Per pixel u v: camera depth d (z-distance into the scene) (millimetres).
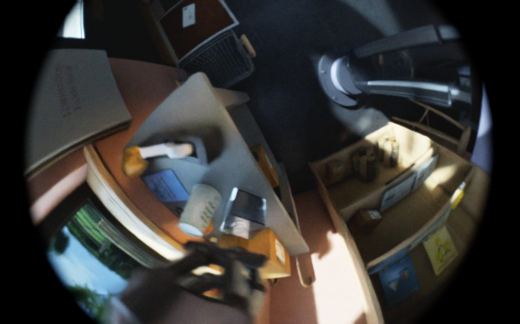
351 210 585
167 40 668
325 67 726
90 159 149
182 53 734
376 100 817
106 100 190
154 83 480
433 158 375
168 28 616
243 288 56
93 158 155
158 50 581
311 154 1077
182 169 277
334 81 743
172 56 738
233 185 289
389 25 451
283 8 572
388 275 270
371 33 552
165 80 568
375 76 611
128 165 201
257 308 59
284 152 1080
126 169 202
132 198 257
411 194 538
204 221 227
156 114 220
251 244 321
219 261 89
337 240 685
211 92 204
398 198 527
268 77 829
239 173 273
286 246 422
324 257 631
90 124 143
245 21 638
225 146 247
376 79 586
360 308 233
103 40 185
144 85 414
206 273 95
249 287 85
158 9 501
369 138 907
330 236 741
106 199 212
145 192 307
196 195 262
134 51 381
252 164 262
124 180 253
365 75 623
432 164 393
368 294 192
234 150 250
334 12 533
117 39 266
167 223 330
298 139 1024
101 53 149
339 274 481
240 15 613
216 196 290
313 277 546
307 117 942
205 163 191
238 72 819
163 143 210
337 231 698
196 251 91
